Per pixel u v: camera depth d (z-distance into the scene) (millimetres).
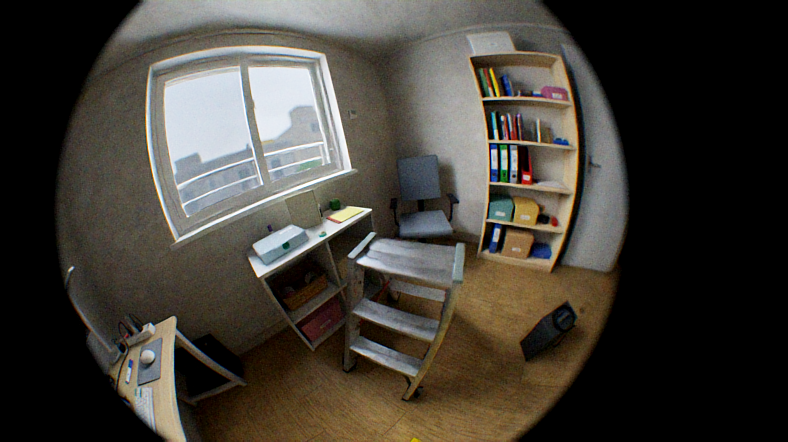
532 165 738
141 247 410
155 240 481
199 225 734
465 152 1253
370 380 601
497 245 1158
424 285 1202
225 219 760
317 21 694
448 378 450
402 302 1115
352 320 633
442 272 433
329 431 302
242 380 547
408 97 1435
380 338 874
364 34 939
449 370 494
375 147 1571
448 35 742
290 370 711
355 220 966
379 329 945
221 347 646
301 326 837
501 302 709
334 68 1112
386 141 1692
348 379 631
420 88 1289
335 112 1240
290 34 761
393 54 1262
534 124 584
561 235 480
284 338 974
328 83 1147
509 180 860
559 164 482
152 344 187
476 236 1420
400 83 1411
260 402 446
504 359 344
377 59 1408
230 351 717
